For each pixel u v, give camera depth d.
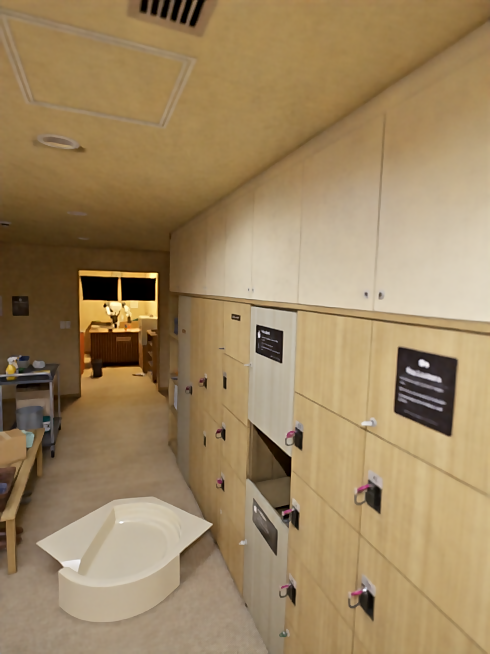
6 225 3.634
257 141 1.490
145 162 1.781
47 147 1.617
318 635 1.420
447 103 0.874
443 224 0.889
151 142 1.530
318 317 1.392
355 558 1.209
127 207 2.829
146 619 2.079
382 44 0.885
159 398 6.154
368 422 1.115
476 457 0.819
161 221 3.408
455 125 0.856
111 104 1.215
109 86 1.105
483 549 0.807
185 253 3.418
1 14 0.815
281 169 1.681
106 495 3.289
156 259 6.360
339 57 0.939
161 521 2.760
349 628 1.243
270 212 1.759
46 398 4.295
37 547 2.621
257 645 1.945
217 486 2.595
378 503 1.133
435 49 0.898
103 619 2.054
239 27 0.840
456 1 0.749
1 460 2.869
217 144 1.533
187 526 2.559
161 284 6.434
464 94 0.834
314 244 1.411
